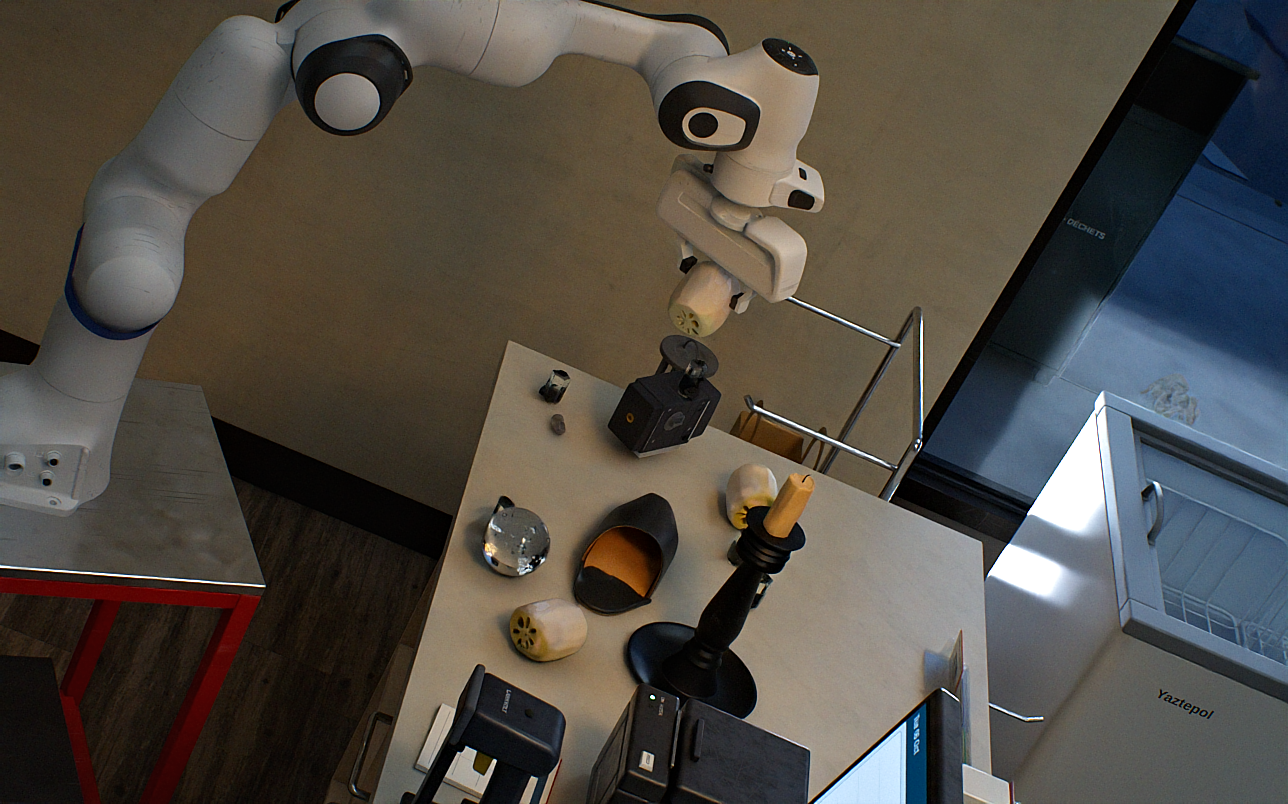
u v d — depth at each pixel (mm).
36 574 2748
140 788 3615
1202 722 3524
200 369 4186
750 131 2693
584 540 2933
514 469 2991
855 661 2968
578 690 2703
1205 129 5517
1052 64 3750
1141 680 3496
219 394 4209
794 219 3928
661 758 2445
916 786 2113
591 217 3962
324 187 3982
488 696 2305
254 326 4131
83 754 3313
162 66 3899
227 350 4161
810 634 2974
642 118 3863
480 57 2589
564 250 3998
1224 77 5542
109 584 2799
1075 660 3585
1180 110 5755
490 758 2339
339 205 3996
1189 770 3570
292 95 2627
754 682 2831
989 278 3949
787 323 4028
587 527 2957
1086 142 3811
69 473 2827
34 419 2789
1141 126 5489
